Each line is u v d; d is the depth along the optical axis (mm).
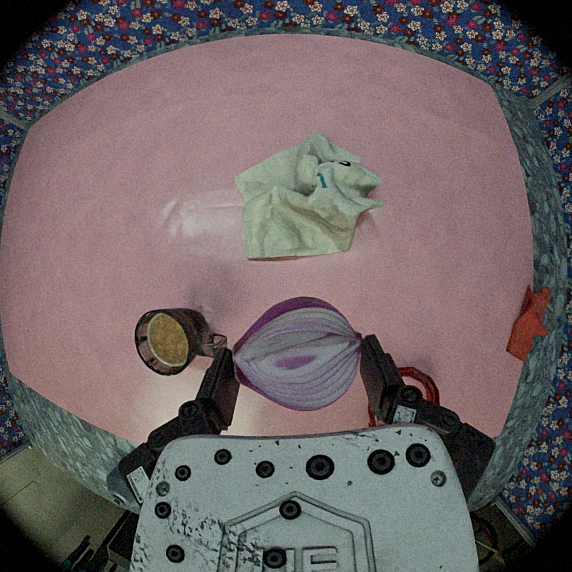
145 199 307
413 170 290
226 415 104
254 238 279
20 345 338
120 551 443
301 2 211
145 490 55
